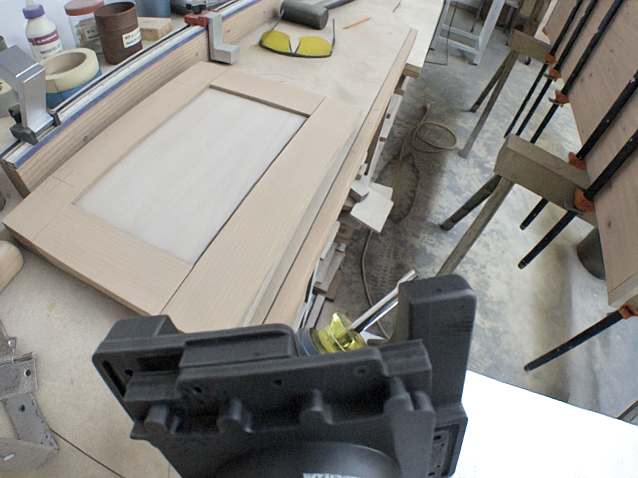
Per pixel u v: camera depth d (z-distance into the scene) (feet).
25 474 0.678
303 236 1.257
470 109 7.636
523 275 4.935
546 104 8.772
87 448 0.750
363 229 5.078
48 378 0.834
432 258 4.914
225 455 0.275
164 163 1.254
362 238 4.975
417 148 6.407
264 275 1.043
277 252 1.091
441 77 8.561
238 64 1.971
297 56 2.100
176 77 1.594
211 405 0.269
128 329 0.319
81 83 1.503
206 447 0.269
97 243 0.986
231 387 0.259
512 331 4.337
